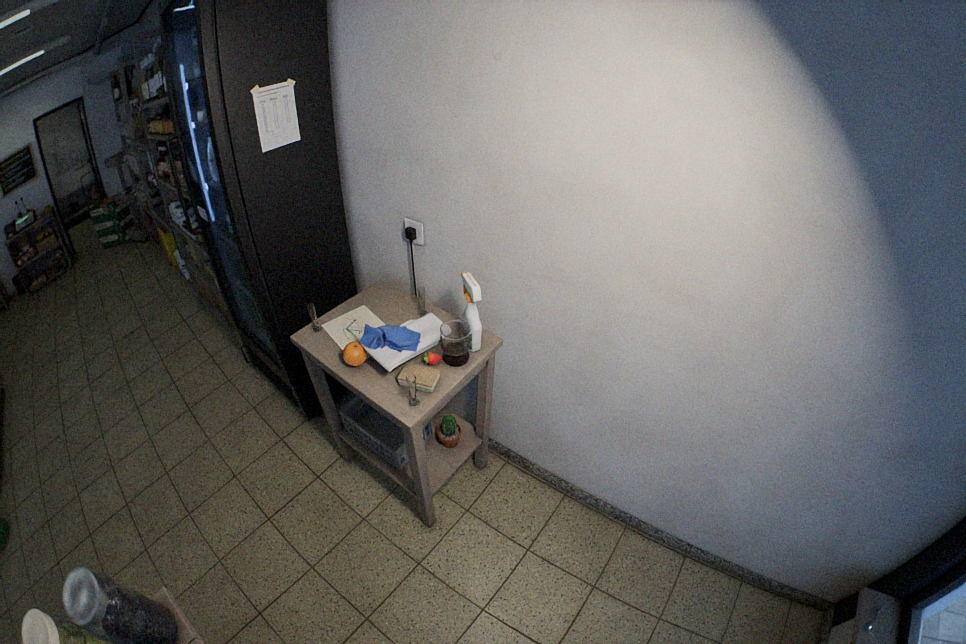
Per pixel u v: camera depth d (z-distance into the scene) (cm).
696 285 82.2
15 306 239.7
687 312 86.8
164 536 118.2
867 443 65.3
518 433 154.6
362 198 139.5
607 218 88.3
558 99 79.6
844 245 55.4
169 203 202.1
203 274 210.7
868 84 37.5
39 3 56.3
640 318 96.0
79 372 183.7
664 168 73.9
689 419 100.7
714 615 104.6
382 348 104.7
